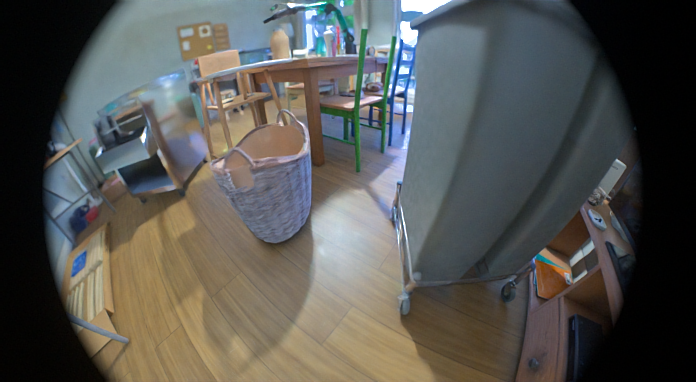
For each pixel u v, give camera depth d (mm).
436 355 490
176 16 1484
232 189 576
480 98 217
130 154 754
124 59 1226
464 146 277
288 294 698
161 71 1778
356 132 1153
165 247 831
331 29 4323
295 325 602
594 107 153
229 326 573
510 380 346
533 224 361
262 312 633
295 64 933
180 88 1044
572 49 106
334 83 1980
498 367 399
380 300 675
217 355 477
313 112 1131
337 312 644
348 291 710
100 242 740
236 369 451
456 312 601
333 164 1427
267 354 511
